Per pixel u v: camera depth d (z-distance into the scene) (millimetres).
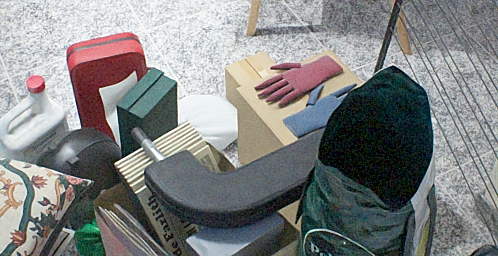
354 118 1534
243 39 2498
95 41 2009
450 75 2380
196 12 2594
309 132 1844
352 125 1546
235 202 1601
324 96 1935
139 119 1815
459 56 2440
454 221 2003
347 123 1526
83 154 1889
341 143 1583
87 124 2106
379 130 1575
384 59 2301
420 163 1577
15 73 2405
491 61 2424
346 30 2526
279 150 1721
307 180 1488
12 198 1673
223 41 2492
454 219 2007
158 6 2619
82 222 2013
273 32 2520
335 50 2459
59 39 2512
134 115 1815
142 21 2566
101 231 1764
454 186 2083
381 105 1498
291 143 1742
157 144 1777
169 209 1633
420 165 1581
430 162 1413
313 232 1491
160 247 1544
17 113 1947
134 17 2581
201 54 2451
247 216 1606
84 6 2628
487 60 2428
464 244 1952
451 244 1953
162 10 2604
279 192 1629
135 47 1998
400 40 2414
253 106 1913
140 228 1595
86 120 2095
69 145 1894
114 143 1987
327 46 2473
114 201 1779
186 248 1770
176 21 2564
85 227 1900
